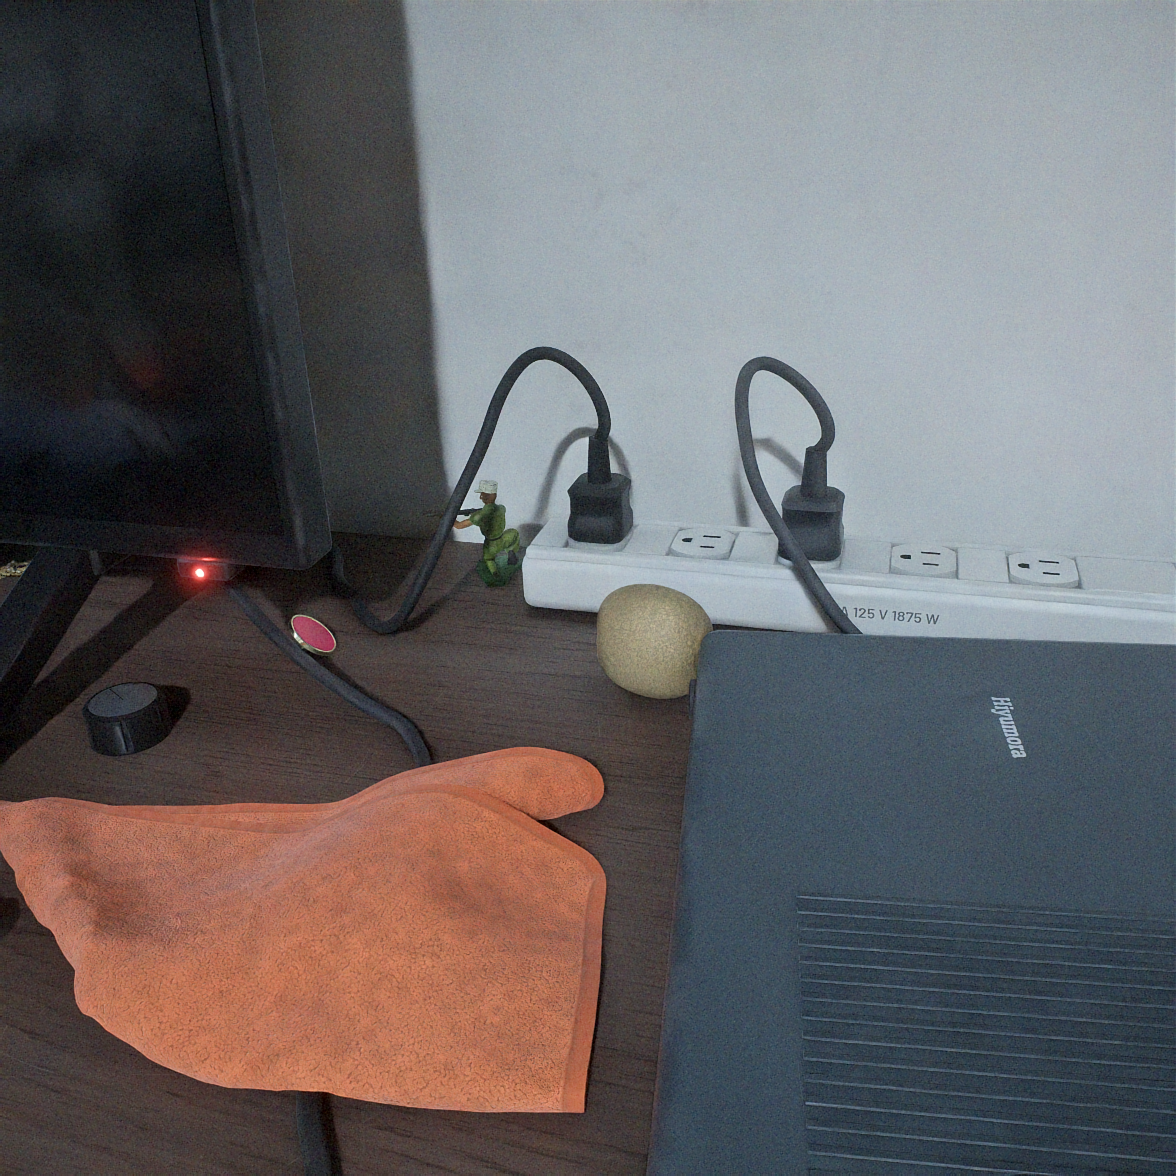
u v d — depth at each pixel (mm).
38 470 455
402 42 595
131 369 422
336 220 648
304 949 311
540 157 601
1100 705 344
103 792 418
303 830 384
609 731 444
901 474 620
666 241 601
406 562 602
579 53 573
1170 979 243
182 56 365
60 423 442
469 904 330
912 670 368
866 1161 206
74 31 371
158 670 502
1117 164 529
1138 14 502
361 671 495
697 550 518
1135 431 577
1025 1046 229
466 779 383
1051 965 248
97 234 401
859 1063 226
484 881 346
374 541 630
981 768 317
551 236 617
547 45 576
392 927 314
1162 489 585
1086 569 486
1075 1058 225
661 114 575
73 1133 284
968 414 596
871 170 559
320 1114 280
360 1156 275
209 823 392
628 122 581
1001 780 311
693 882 278
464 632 525
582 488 520
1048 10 510
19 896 367
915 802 304
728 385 625
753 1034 234
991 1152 207
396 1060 286
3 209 407
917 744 329
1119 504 594
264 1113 287
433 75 598
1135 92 514
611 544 528
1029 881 273
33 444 450
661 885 360
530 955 318
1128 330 557
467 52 588
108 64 373
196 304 402
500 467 686
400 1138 279
